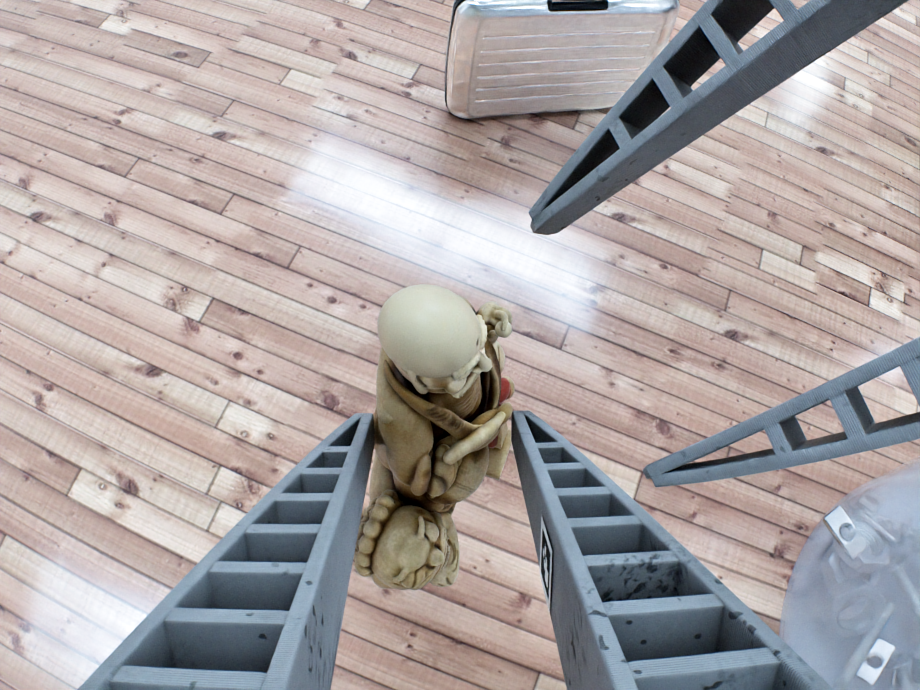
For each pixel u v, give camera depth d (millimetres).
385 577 153
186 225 302
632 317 309
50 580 237
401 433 136
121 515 251
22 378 266
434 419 134
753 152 358
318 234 308
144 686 66
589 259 318
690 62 121
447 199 322
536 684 245
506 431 197
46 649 227
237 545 100
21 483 250
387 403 133
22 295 280
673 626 82
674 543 99
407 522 154
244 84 337
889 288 334
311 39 354
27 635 228
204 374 277
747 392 301
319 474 127
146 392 271
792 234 339
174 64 338
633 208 333
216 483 260
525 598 257
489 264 311
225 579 91
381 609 250
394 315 117
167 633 78
